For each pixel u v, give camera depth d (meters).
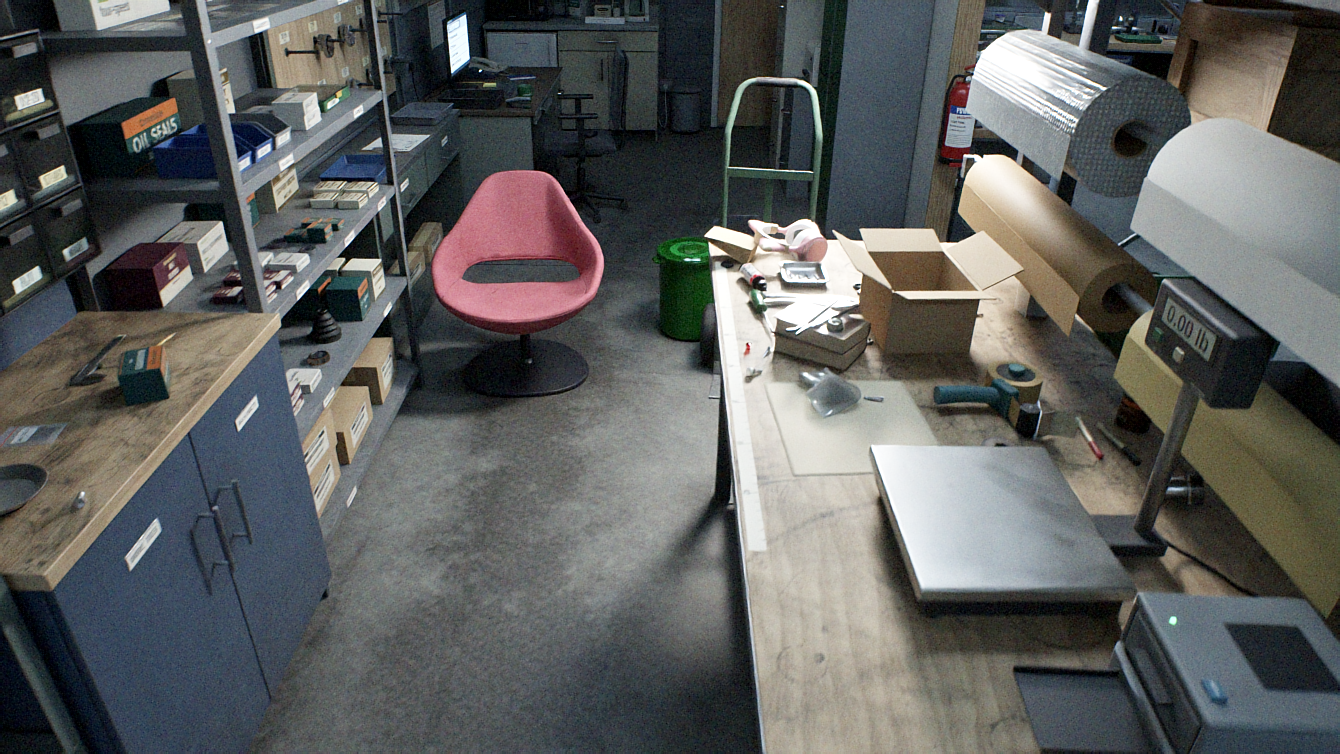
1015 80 1.890
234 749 1.911
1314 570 1.049
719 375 3.711
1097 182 1.648
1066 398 1.805
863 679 1.148
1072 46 1.855
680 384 3.653
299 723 2.133
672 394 3.580
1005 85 1.934
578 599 2.538
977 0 4.163
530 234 3.665
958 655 1.186
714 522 2.859
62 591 1.345
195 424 1.747
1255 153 1.186
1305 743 0.868
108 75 2.186
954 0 4.255
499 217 3.647
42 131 1.747
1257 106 1.685
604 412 3.449
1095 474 1.566
